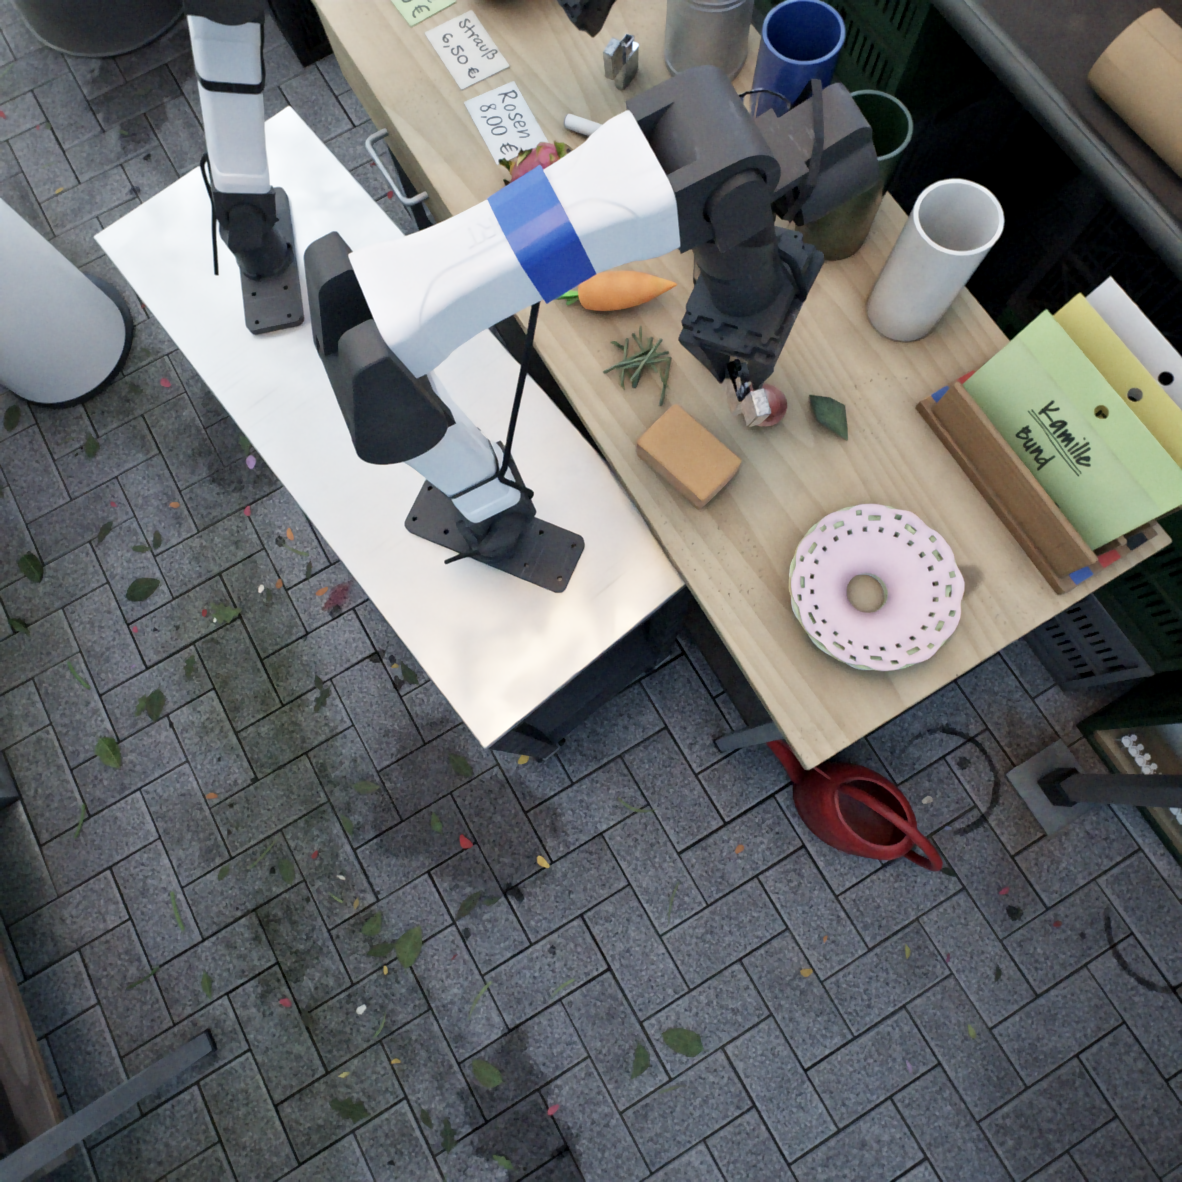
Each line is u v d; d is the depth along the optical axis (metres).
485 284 0.441
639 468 0.861
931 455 0.852
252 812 1.572
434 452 0.595
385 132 1.070
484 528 0.767
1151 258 0.929
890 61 1.121
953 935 1.472
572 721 1.387
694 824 1.535
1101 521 0.750
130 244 1.005
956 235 0.809
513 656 0.862
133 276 0.993
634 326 0.901
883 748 1.557
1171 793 1.170
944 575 0.784
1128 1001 1.437
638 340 0.889
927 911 1.489
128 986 1.501
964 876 1.496
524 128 0.969
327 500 0.913
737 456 0.825
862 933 1.480
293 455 0.928
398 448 0.527
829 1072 1.428
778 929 1.487
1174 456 0.710
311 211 1.006
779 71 0.806
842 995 1.456
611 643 0.861
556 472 0.910
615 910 1.504
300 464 0.925
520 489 0.715
